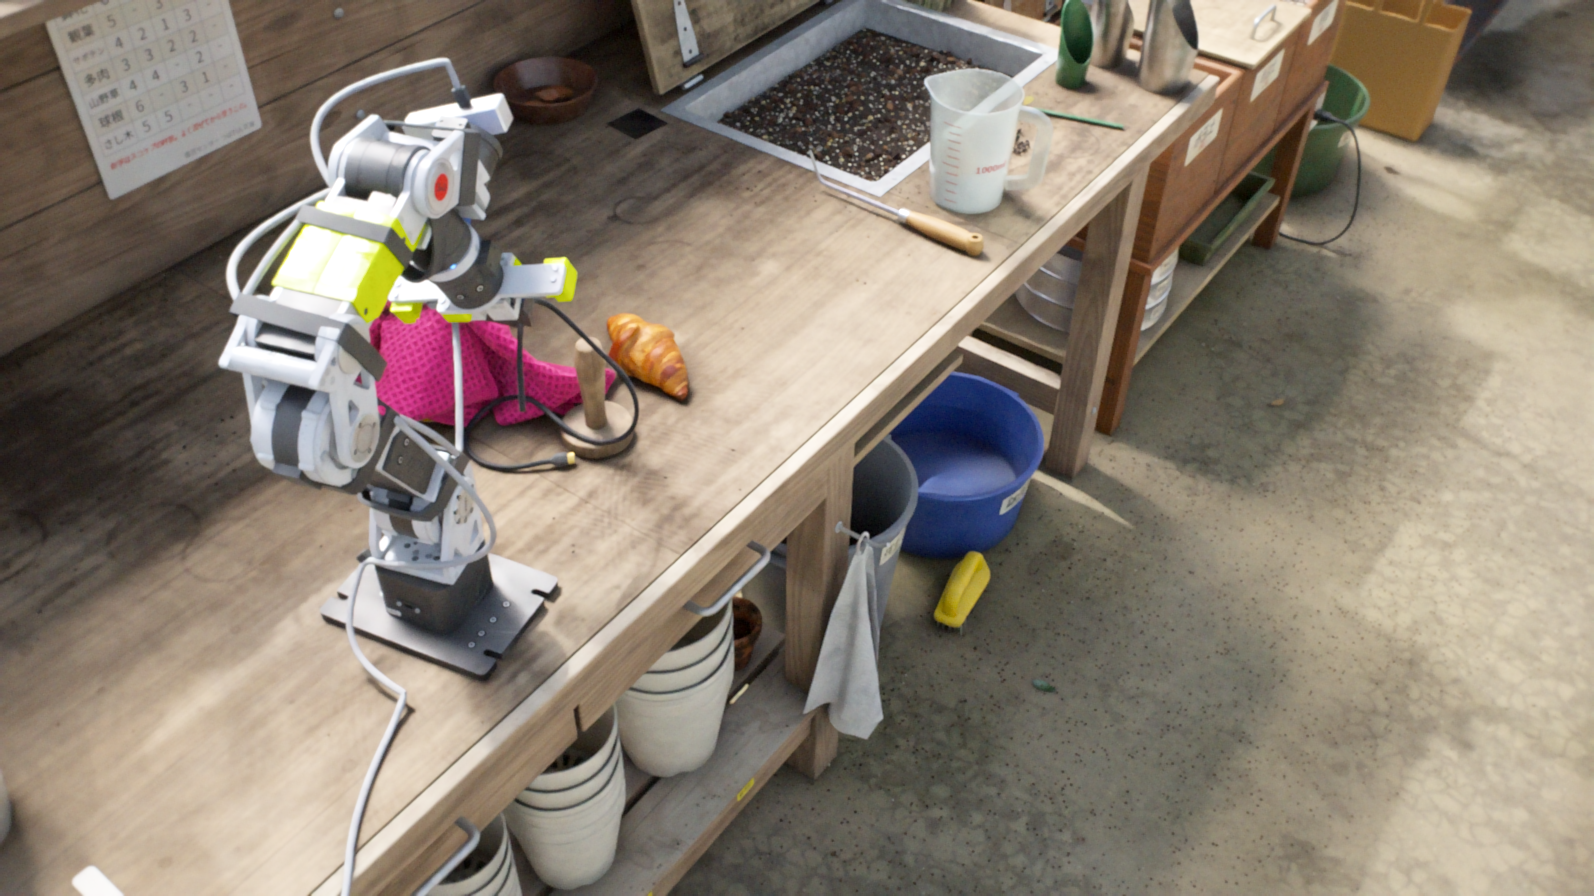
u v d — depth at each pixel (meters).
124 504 1.399
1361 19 3.455
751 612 2.000
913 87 2.162
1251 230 2.999
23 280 1.551
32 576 1.326
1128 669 2.276
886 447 2.175
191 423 1.490
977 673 2.266
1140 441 2.689
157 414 1.500
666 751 1.821
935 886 1.983
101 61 1.517
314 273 1.004
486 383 1.469
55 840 1.117
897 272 1.711
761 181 1.862
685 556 1.356
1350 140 3.324
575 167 1.883
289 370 0.966
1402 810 2.085
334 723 1.204
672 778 1.875
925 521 2.383
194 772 1.166
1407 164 3.463
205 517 1.386
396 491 1.179
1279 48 2.553
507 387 1.497
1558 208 3.321
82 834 1.122
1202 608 2.375
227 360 0.975
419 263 1.135
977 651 2.300
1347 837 2.049
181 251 1.703
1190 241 2.853
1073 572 2.433
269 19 1.671
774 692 1.984
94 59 1.510
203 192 1.694
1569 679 2.272
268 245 1.738
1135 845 2.036
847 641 1.881
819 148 2.002
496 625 1.275
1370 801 2.096
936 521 2.377
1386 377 2.842
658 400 1.527
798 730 1.949
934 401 2.601
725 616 1.710
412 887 1.281
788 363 1.577
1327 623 2.354
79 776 1.162
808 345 1.602
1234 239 2.961
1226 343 2.919
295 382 0.969
